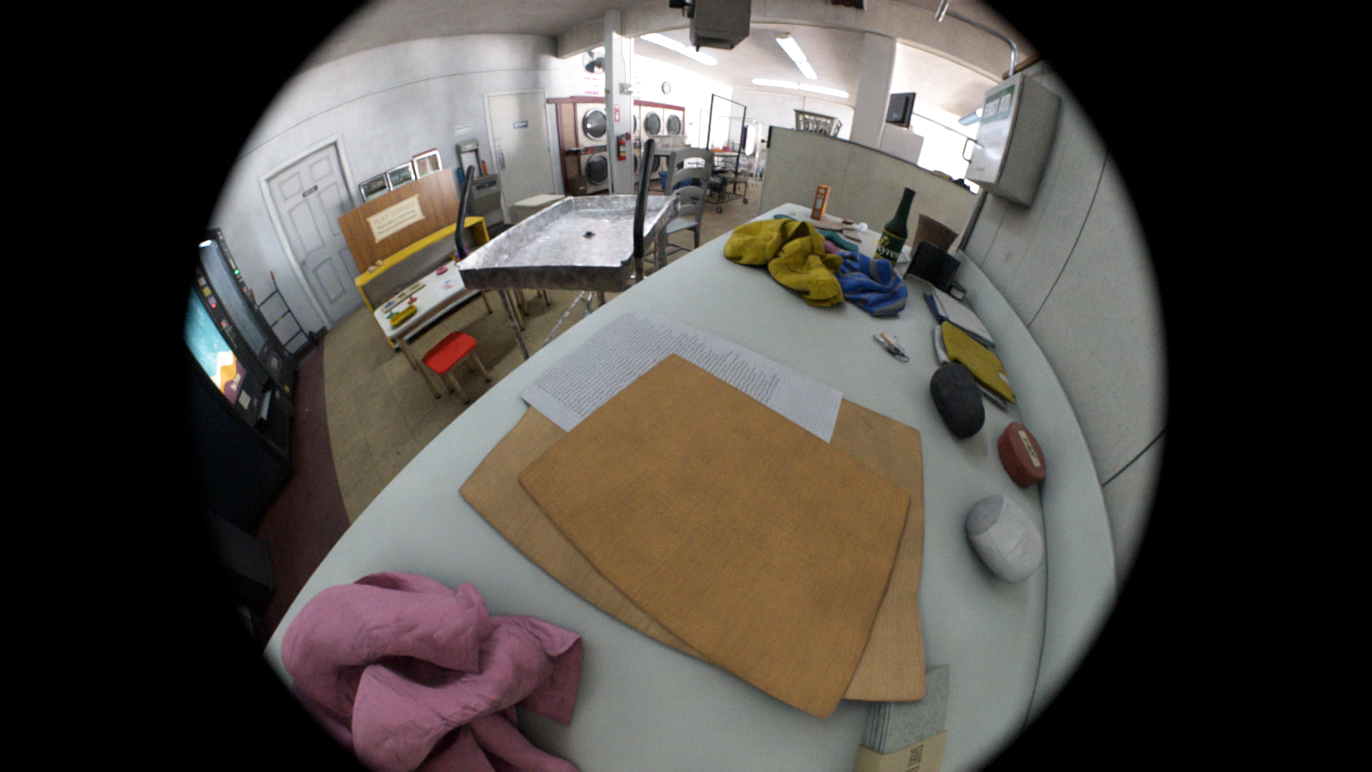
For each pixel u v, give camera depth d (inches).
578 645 5.49
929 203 52.12
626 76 96.89
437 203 60.73
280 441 28.79
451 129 81.67
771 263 19.11
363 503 33.55
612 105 104.29
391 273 57.83
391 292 58.85
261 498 20.15
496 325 70.86
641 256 28.64
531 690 3.86
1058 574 3.69
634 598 6.40
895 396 12.07
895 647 4.51
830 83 138.26
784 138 64.09
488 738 2.45
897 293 18.33
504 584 6.47
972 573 5.93
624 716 4.27
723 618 6.03
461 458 9.17
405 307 43.86
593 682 4.89
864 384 12.55
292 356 56.42
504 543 7.34
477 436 9.90
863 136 71.96
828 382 12.54
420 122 66.46
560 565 6.99
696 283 18.22
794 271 18.53
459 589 5.28
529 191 142.15
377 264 49.91
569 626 5.93
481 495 8.14
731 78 189.03
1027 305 12.60
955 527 7.36
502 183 124.44
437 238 59.46
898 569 6.57
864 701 3.98
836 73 112.08
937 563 6.58
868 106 62.22
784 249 18.65
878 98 57.65
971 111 66.81
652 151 24.25
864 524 7.66
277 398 33.64
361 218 41.91
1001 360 14.91
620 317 15.06
